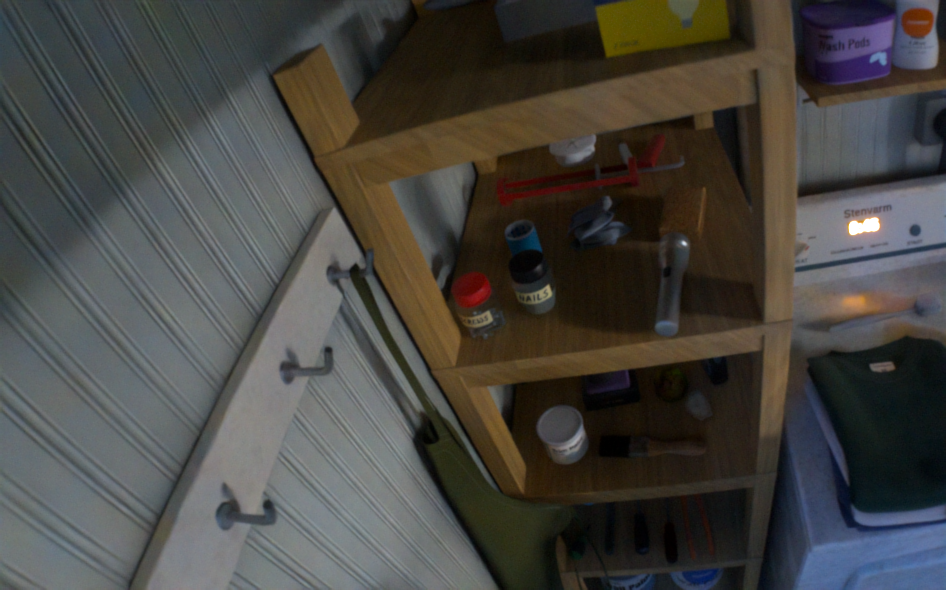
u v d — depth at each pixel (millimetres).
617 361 760
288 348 493
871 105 1017
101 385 325
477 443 929
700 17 486
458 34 795
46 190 301
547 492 1019
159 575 316
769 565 1196
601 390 1082
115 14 360
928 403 750
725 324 695
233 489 397
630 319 758
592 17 646
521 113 534
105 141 349
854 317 1002
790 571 932
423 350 789
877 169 1109
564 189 998
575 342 761
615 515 1327
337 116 585
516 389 1257
